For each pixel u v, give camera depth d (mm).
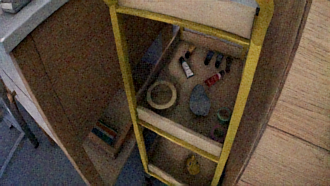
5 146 959
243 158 427
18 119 808
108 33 466
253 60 273
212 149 475
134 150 962
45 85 316
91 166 515
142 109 541
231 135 393
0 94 677
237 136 716
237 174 452
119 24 383
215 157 484
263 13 185
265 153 320
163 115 578
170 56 754
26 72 269
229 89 631
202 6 280
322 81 192
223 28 283
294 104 235
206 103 541
